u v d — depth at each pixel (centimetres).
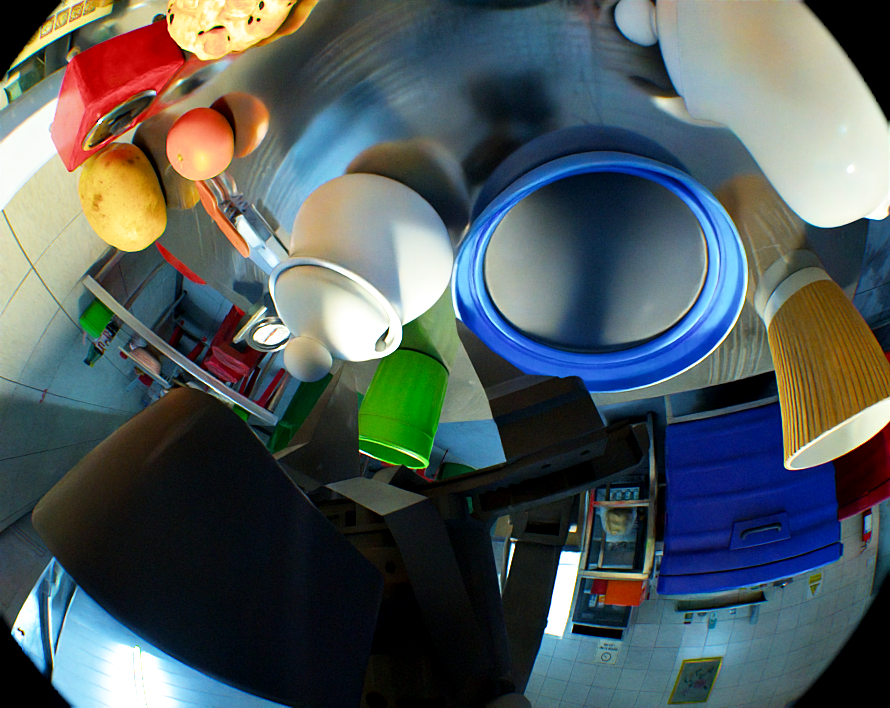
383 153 14.2
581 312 19.2
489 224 15.2
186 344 313.2
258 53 9.2
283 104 12.1
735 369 18.5
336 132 13.5
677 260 13.5
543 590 22.4
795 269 9.6
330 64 10.1
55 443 61.6
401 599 5.2
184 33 5.8
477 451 309.5
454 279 16.3
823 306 7.1
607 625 179.1
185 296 201.2
